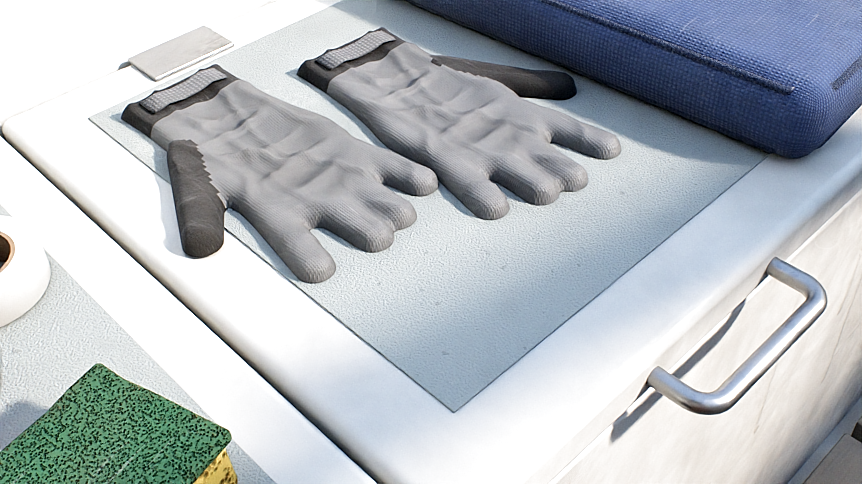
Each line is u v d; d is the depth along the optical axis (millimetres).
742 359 534
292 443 385
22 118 567
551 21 568
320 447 383
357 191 491
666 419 483
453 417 393
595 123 546
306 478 372
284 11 658
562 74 567
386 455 380
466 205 492
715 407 410
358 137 541
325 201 482
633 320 431
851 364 781
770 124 501
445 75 573
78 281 460
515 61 599
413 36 626
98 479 335
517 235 475
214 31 634
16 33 645
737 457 639
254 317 439
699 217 483
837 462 800
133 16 658
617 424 434
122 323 438
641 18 536
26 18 655
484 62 582
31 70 608
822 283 585
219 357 421
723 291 448
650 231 475
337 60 582
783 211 485
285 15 654
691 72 519
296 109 548
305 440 386
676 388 416
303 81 588
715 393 413
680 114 541
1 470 337
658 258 461
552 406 396
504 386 404
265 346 425
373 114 545
